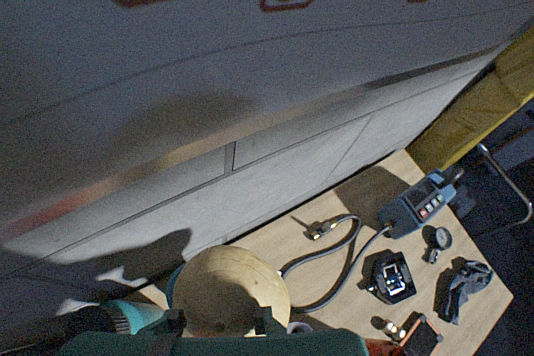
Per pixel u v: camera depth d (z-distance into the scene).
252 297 0.211
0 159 0.090
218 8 0.093
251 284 0.220
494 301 0.511
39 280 0.223
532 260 1.580
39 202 0.123
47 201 0.127
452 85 0.456
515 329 1.325
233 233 0.486
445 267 0.535
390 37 0.172
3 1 0.056
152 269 0.406
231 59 0.121
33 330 0.347
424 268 0.528
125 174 0.151
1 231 0.123
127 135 0.126
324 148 0.355
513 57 0.463
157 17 0.083
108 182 0.148
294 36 0.128
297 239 0.522
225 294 0.202
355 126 0.347
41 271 0.211
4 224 0.120
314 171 0.425
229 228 0.441
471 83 0.548
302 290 0.477
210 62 0.116
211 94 0.136
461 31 0.225
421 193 0.484
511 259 1.557
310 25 0.126
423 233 0.568
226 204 0.335
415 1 0.147
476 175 1.862
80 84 0.087
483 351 1.240
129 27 0.080
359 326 0.456
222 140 0.180
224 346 0.143
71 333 0.198
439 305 0.492
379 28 0.156
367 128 0.384
